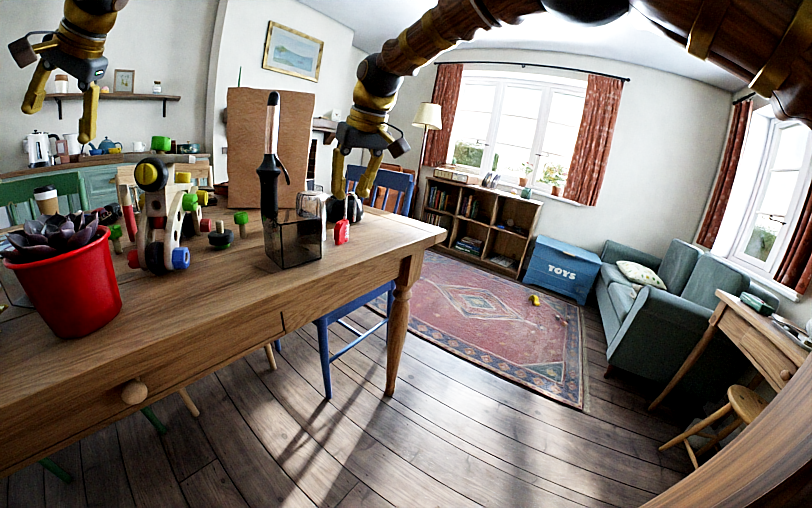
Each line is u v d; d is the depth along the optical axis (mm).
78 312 118
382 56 262
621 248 1928
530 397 1033
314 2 1507
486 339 1417
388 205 2660
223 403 704
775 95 52
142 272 248
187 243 364
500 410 954
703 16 59
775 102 54
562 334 1550
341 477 601
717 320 671
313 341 1164
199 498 386
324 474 596
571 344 1450
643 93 1551
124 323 163
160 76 1086
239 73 1370
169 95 1136
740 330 529
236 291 277
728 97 1104
